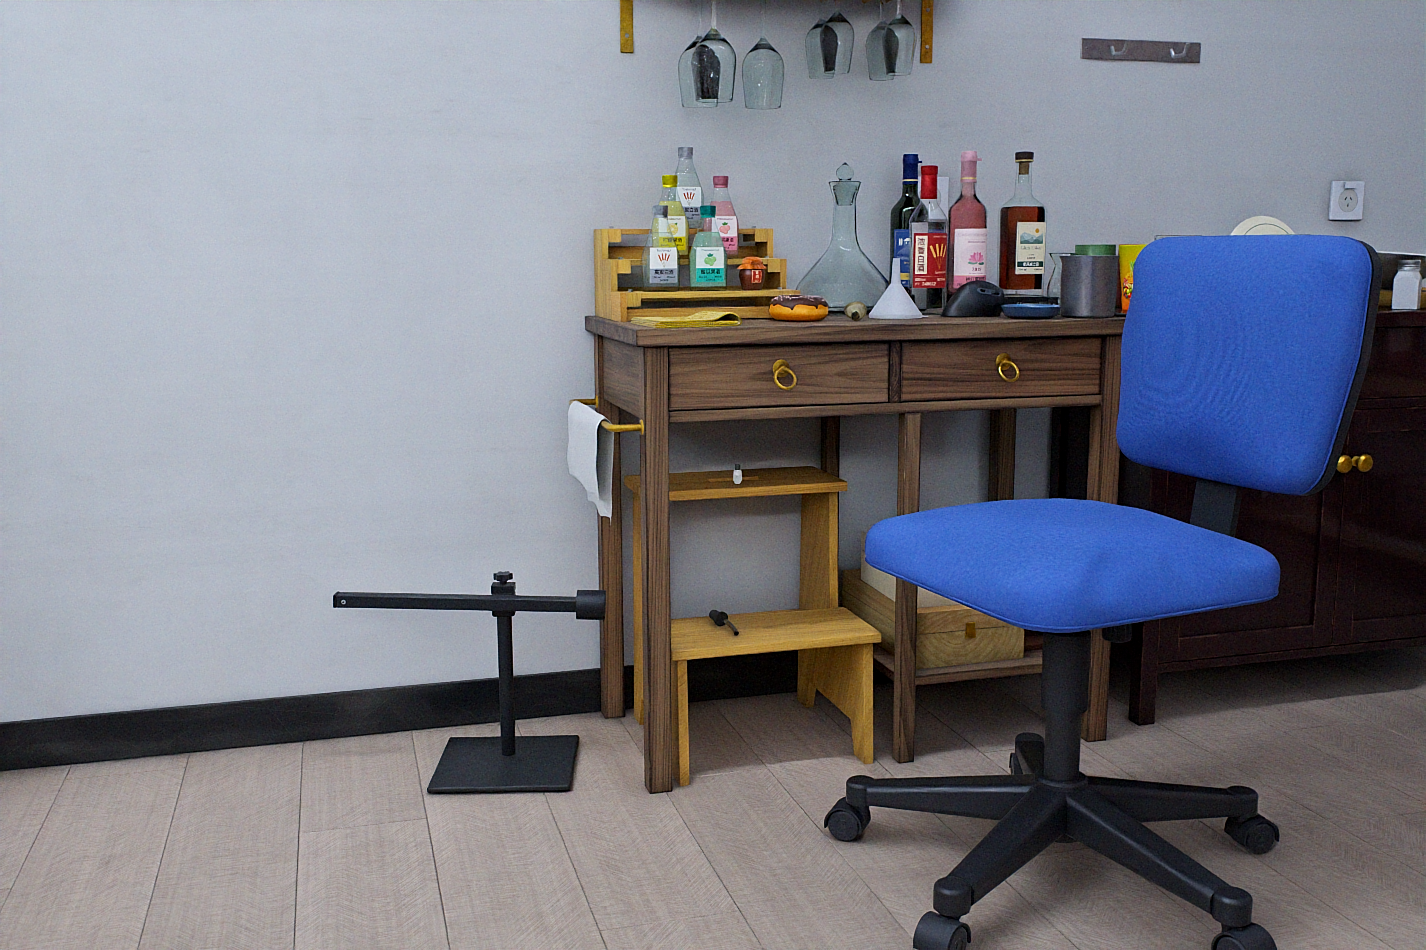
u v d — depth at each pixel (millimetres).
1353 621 2688
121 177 2288
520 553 2584
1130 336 2088
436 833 2122
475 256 2472
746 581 2723
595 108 2488
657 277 2342
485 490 2546
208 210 2334
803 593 2663
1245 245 1922
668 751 2265
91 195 2280
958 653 2433
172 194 2314
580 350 2553
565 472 2583
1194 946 1771
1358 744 2480
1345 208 2962
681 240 2422
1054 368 2357
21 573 2345
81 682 2402
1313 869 1987
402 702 2555
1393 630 2719
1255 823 2021
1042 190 2764
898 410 2286
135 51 2263
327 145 2371
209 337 2368
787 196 2617
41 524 2341
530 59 2442
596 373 2533
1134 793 1962
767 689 2761
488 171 2454
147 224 2311
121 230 2301
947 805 2005
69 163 2263
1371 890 1922
